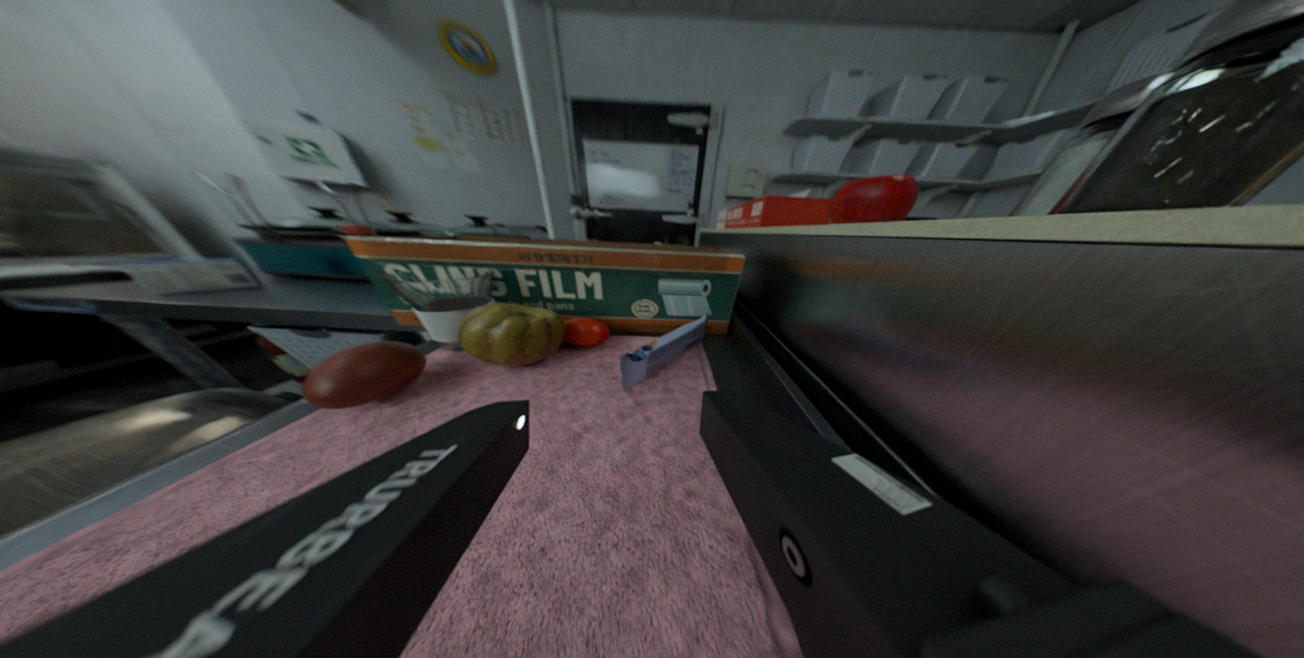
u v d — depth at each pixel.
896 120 1.487
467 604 0.094
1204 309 0.063
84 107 1.013
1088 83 1.374
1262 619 0.055
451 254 0.293
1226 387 0.060
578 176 1.919
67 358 1.044
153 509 0.118
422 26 1.207
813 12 1.399
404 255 0.292
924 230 0.132
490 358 0.208
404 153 1.339
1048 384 0.087
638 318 0.350
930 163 1.592
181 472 0.139
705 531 0.121
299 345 0.574
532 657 0.083
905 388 0.138
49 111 1.025
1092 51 1.371
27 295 0.406
